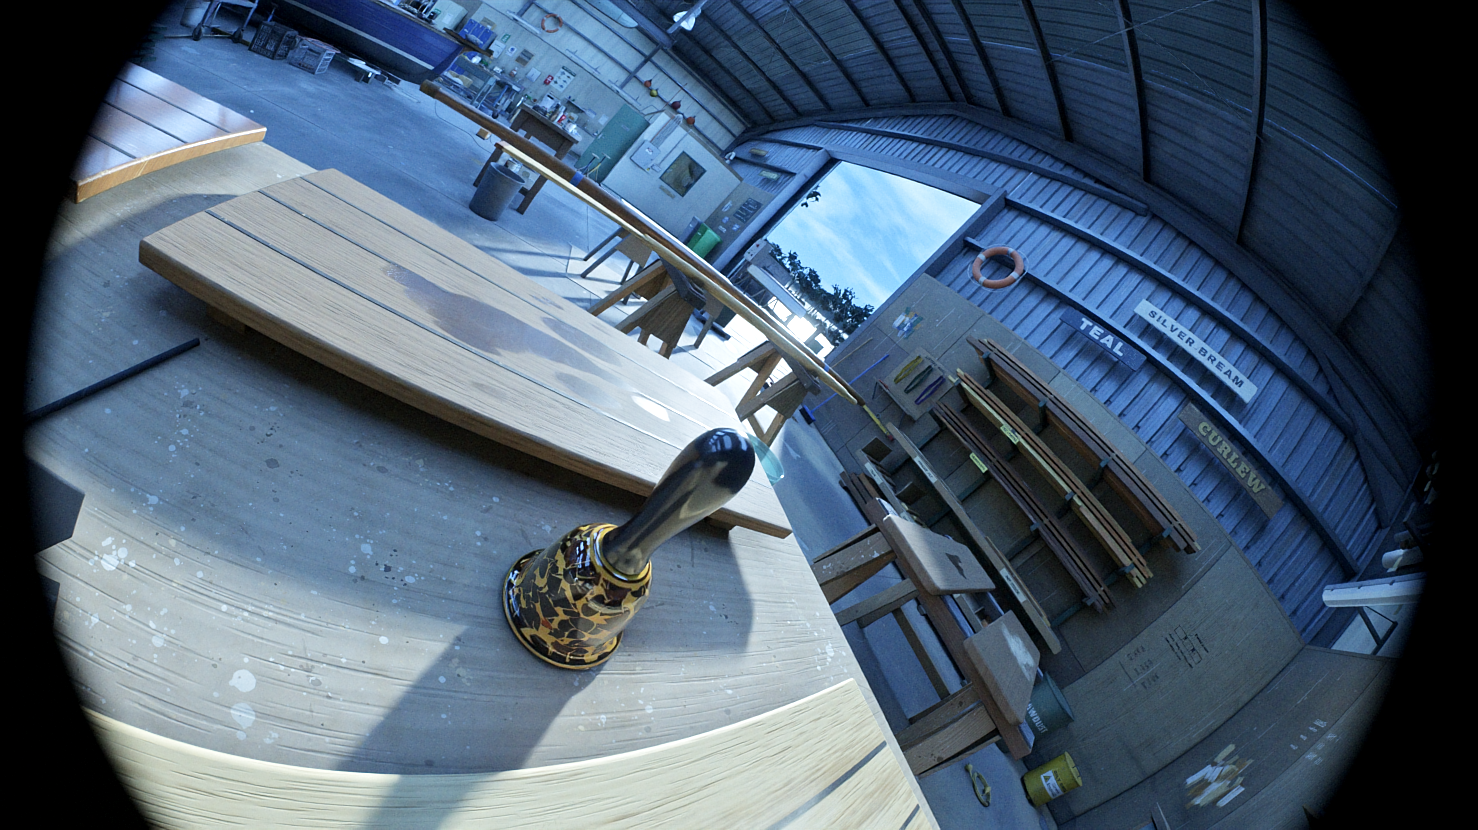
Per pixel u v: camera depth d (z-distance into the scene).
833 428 4.726
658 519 0.154
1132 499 2.057
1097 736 1.704
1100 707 1.803
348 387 0.175
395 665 0.111
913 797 0.195
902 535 0.862
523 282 0.356
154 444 0.060
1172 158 2.052
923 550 0.902
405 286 0.217
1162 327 2.372
